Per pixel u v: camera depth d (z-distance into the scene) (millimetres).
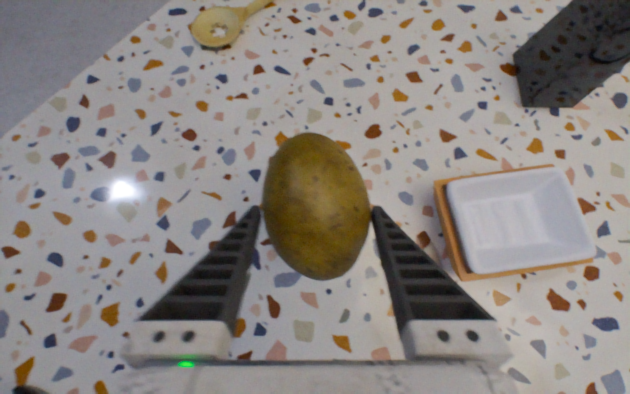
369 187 298
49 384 248
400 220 288
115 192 299
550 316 260
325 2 372
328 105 327
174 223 289
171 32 360
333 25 361
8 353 256
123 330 260
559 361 250
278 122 321
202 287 119
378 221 153
